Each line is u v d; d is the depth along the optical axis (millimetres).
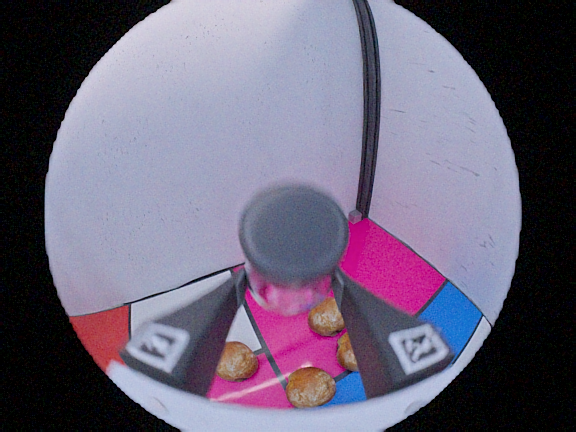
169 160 391
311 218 69
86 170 289
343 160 616
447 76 275
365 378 55
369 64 437
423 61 312
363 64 456
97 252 380
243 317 469
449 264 451
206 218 502
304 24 341
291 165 544
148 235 442
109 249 400
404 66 377
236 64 349
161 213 441
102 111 255
